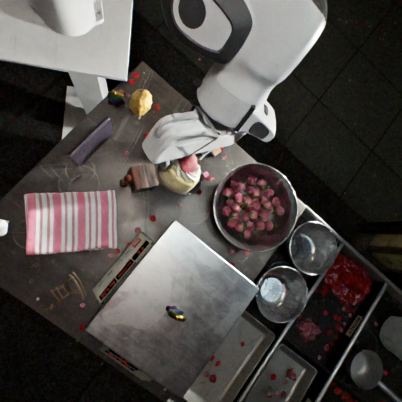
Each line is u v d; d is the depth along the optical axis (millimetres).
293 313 903
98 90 1114
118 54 810
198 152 490
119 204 812
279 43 302
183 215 852
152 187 787
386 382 1034
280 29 293
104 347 715
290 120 1946
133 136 836
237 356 903
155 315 690
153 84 862
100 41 801
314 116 1993
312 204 1931
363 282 981
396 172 2120
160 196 841
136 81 851
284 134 1926
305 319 975
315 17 285
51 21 750
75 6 714
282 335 901
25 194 731
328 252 963
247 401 910
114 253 798
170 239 713
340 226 1968
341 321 1012
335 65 2068
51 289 754
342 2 2125
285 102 1948
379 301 1055
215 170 886
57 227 759
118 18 818
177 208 850
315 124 1989
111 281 734
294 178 1914
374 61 2153
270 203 860
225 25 296
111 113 826
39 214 749
